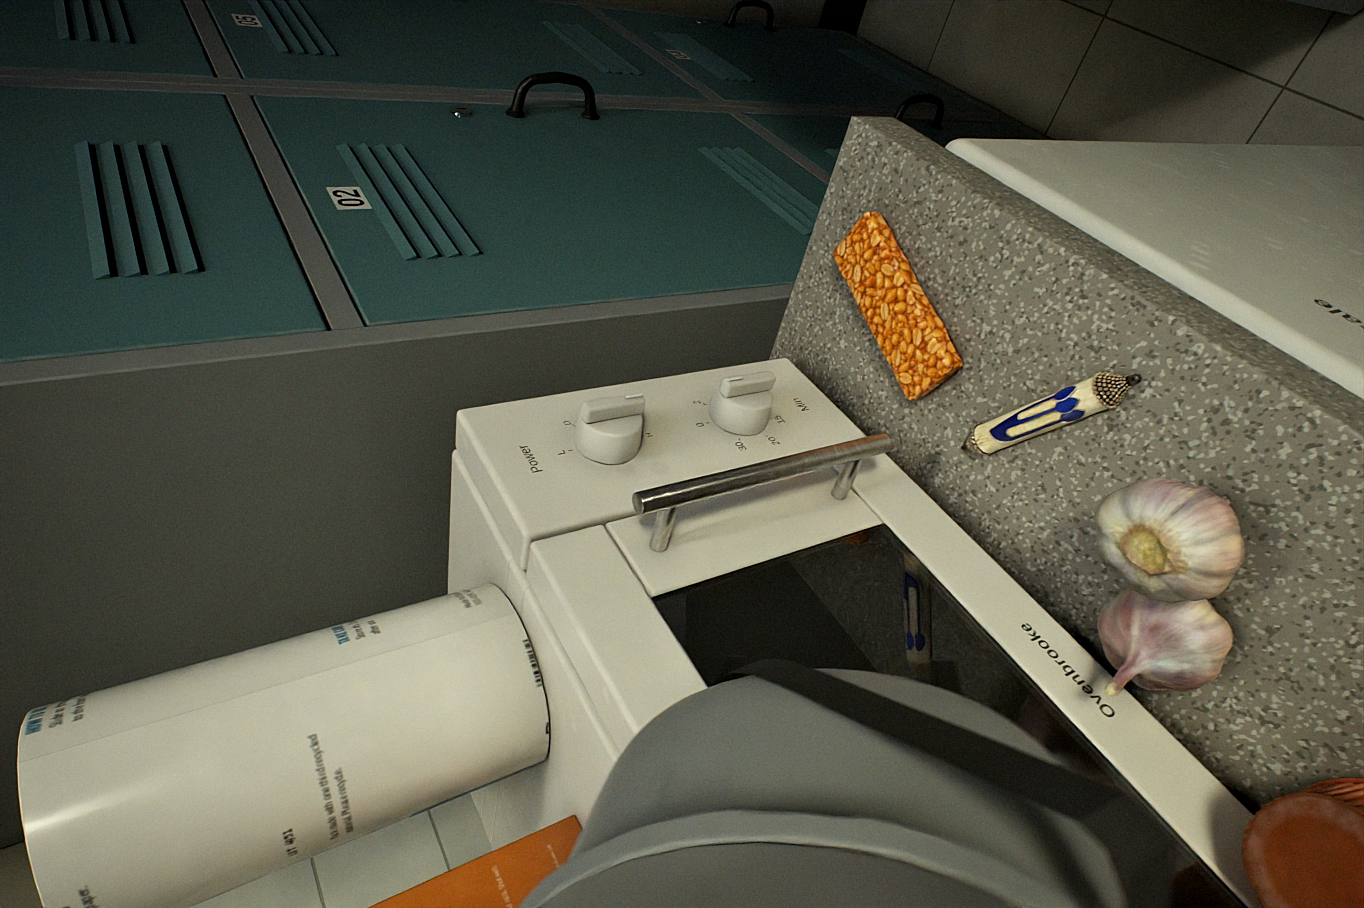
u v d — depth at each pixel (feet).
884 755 0.331
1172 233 1.572
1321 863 1.007
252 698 1.228
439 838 2.368
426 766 1.311
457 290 1.900
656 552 1.386
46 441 1.473
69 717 1.162
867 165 1.700
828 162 3.190
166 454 1.611
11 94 2.151
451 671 1.347
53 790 1.081
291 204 2.034
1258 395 1.166
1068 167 1.774
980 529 1.642
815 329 1.941
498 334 1.827
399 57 3.030
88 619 1.779
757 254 2.407
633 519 1.434
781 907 0.210
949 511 1.701
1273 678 1.227
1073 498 1.450
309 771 1.216
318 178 2.169
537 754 1.447
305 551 1.968
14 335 1.465
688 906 0.216
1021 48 4.465
